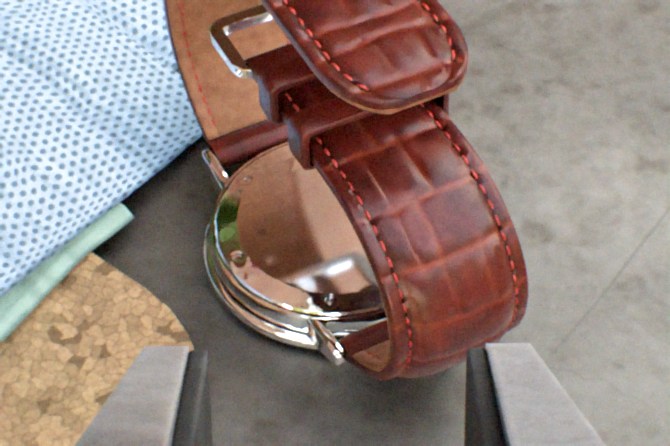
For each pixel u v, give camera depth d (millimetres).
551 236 256
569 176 263
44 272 243
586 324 246
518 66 277
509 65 277
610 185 262
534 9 285
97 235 250
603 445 150
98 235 250
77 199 250
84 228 248
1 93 254
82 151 255
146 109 265
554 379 165
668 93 273
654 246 254
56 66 262
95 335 240
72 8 272
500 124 269
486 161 265
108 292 245
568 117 270
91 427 155
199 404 163
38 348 239
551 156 265
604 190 261
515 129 269
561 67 277
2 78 256
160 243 256
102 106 262
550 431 153
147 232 257
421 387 239
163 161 261
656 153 265
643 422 235
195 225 258
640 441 234
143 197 261
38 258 241
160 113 266
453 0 287
